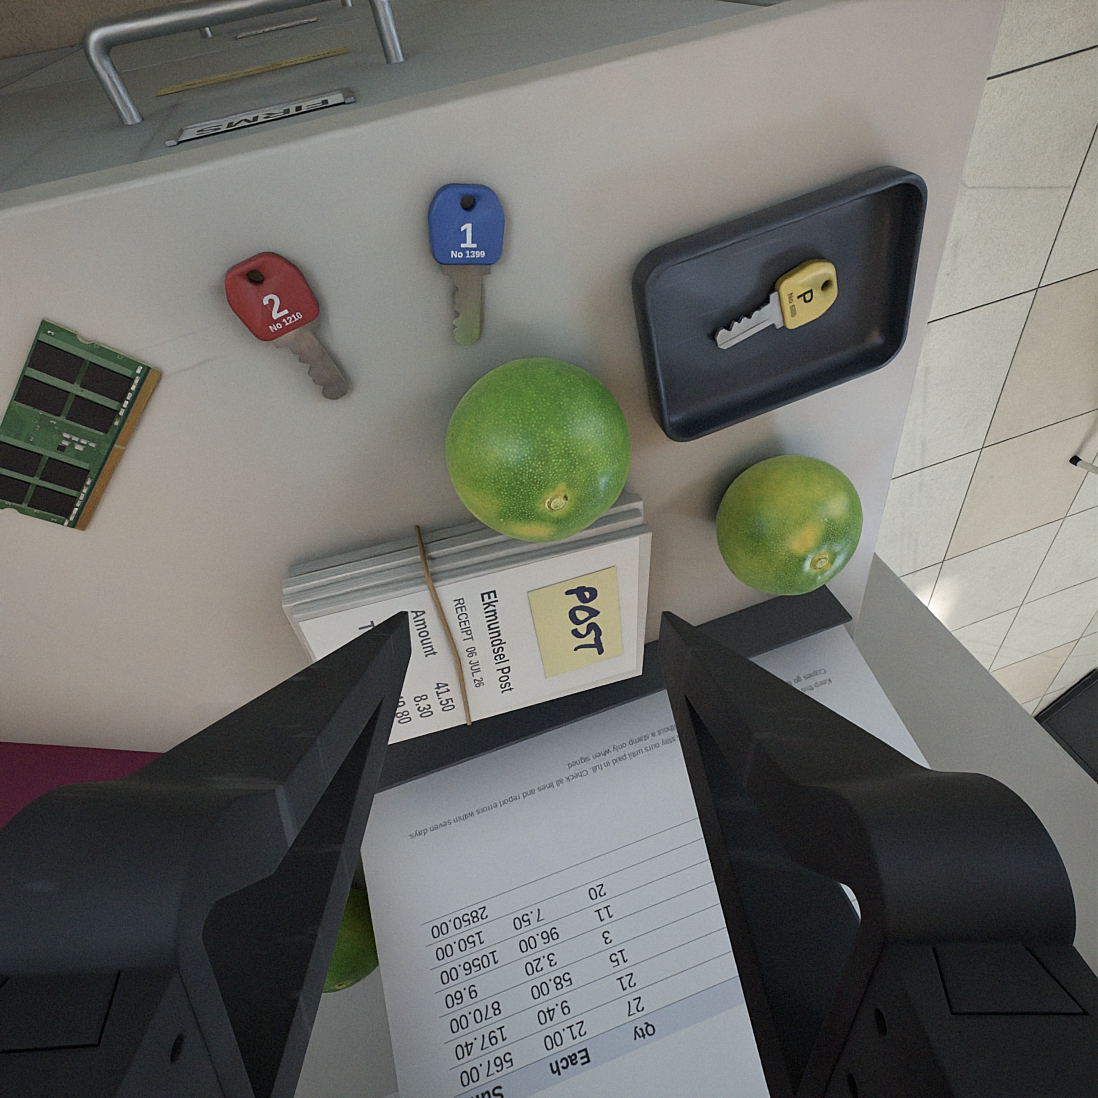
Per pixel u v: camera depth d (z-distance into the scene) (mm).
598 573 275
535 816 353
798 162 221
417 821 356
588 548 265
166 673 281
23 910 61
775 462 282
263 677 299
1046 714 3323
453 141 187
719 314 244
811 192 223
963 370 1624
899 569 2111
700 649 119
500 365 236
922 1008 60
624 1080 294
